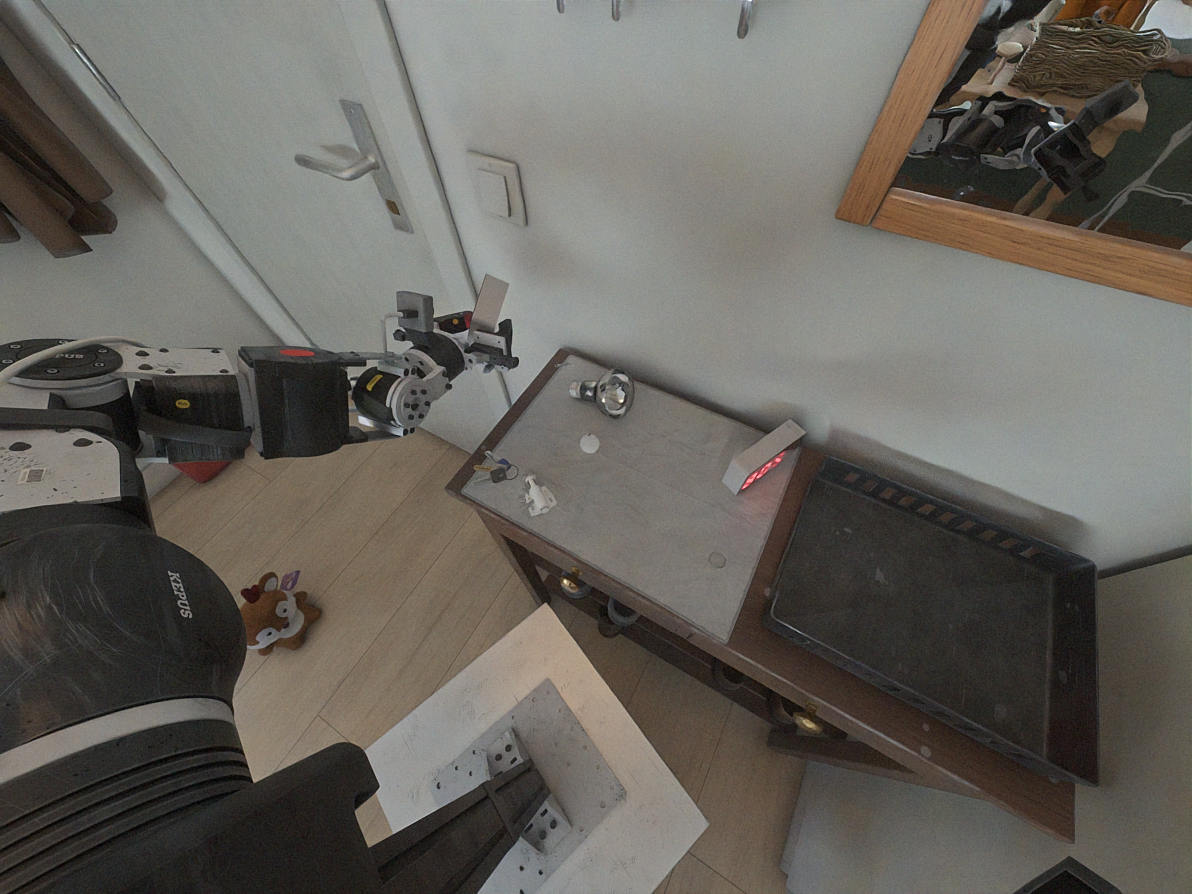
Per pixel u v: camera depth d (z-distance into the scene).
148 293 1.334
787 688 0.559
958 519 0.552
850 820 0.830
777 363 0.586
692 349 0.645
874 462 0.633
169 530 1.497
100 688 0.150
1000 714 0.468
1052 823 0.424
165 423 0.314
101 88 0.911
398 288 0.949
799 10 0.326
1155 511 0.479
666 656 1.147
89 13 0.763
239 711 1.202
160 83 0.815
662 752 1.120
